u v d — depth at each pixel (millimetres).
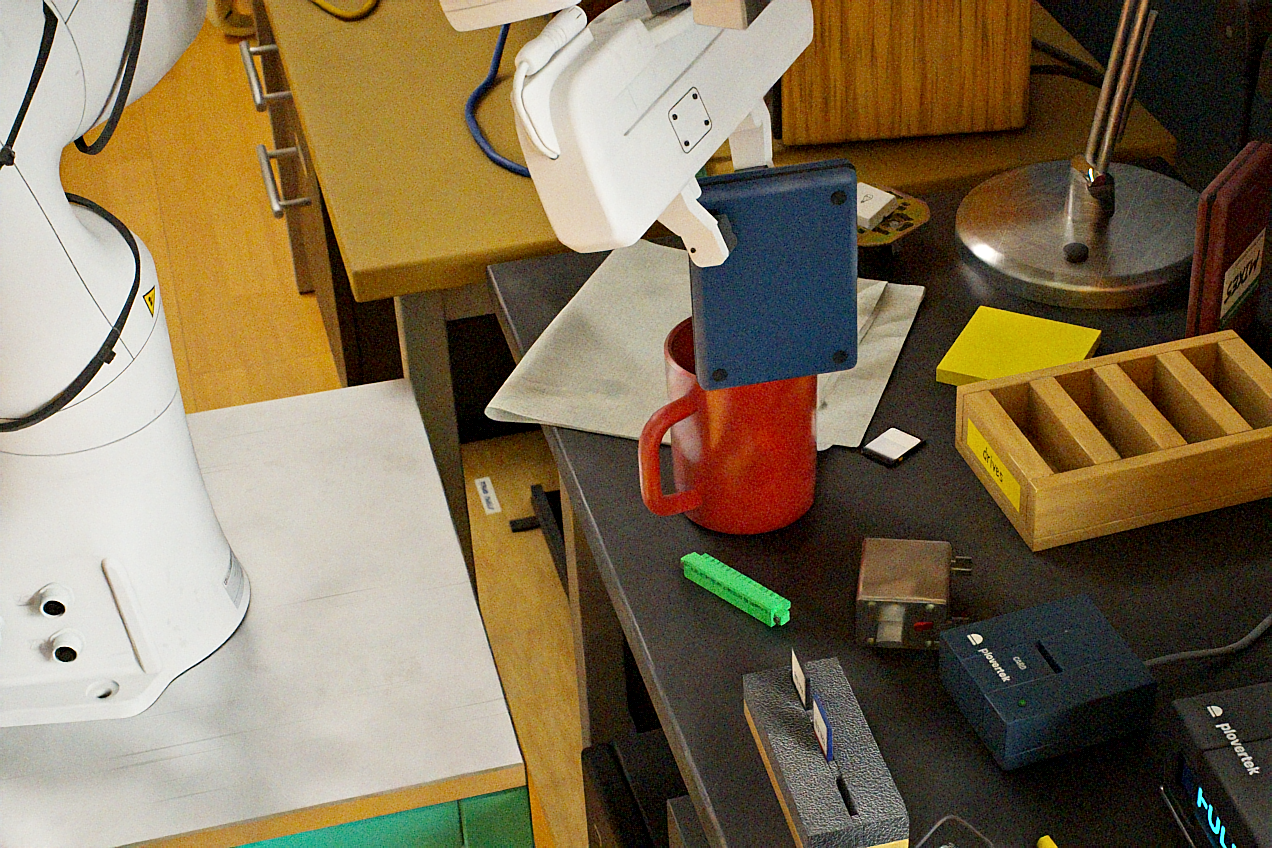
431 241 1459
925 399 1282
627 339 1330
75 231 1062
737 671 1087
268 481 1350
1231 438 1175
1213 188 1241
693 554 1145
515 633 2253
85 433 1122
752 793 1016
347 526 1312
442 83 1654
